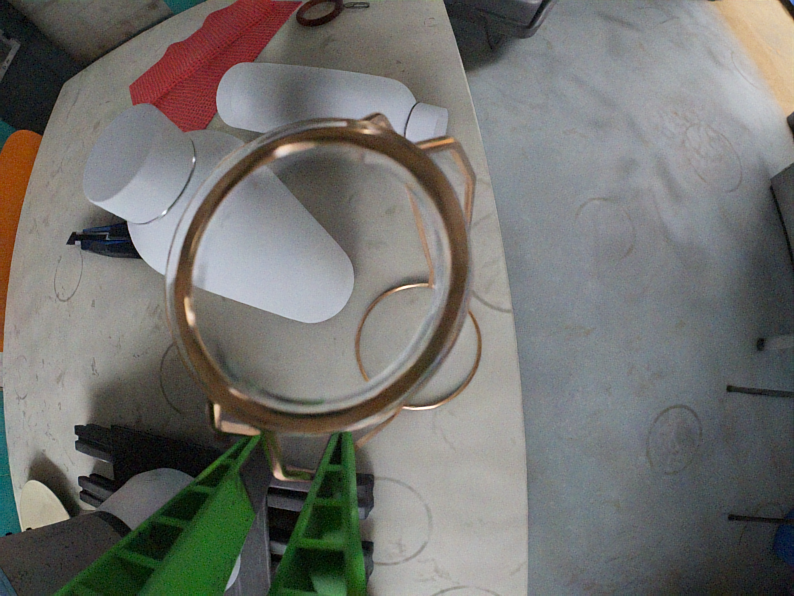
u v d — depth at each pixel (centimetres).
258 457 10.6
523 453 26.8
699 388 86.4
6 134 95.1
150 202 11.2
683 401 86.9
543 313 98.9
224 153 13.4
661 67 104.6
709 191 94.8
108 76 45.4
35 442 35.4
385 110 26.4
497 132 110.1
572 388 94.1
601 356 94.0
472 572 25.5
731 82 98.3
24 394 37.1
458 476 27.3
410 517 27.2
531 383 96.3
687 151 98.2
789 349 80.3
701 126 98.4
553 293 99.3
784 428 76.1
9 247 44.9
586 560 83.7
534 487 91.0
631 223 98.3
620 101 105.2
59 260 39.1
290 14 39.0
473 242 30.2
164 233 12.8
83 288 37.1
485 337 28.8
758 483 75.2
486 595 24.9
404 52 34.9
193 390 32.1
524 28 95.2
